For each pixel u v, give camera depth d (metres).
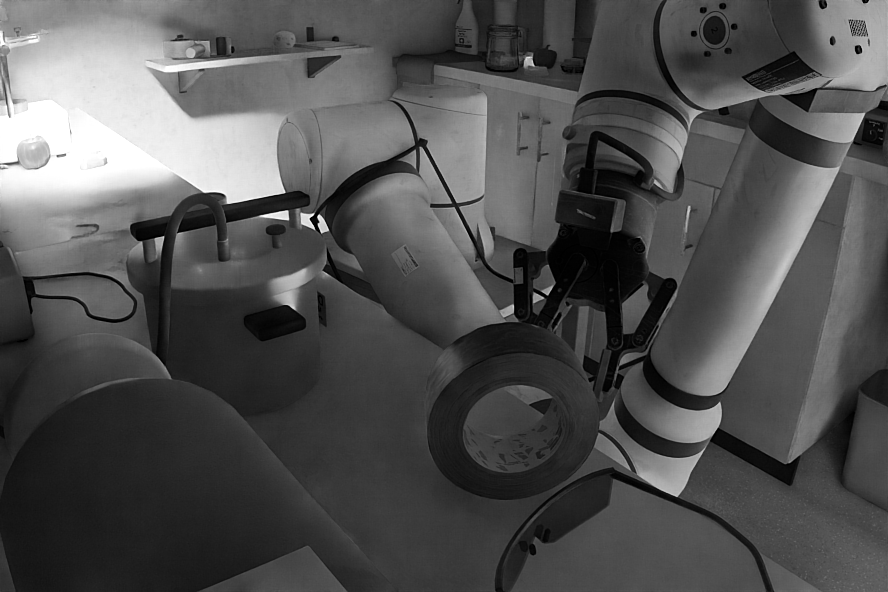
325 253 0.688
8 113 1.481
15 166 1.521
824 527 1.753
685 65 0.543
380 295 1.022
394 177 1.047
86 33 2.124
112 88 2.233
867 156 1.513
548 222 2.367
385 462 0.615
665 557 0.512
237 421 0.325
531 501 0.572
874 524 1.749
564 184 2.269
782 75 0.494
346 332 0.828
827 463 1.999
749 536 1.739
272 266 0.635
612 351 0.571
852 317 1.789
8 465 0.587
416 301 0.966
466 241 1.246
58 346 0.378
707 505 1.853
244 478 0.268
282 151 1.152
